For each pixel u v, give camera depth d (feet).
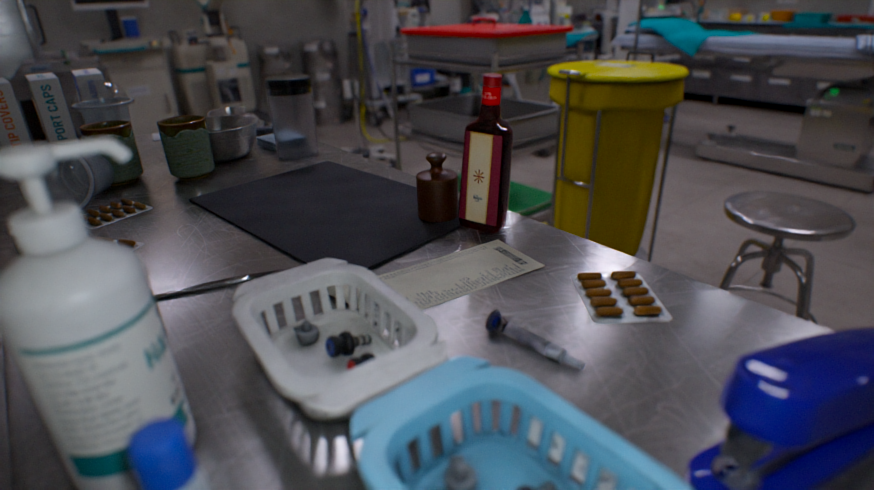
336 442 1.060
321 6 16.803
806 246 7.938
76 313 0.785
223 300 1.587
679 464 0.983
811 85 15.718
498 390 1.001
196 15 14.579
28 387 0.842
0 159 0.735
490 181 1.874
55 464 1.021
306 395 0.984
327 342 1.270
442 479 0.955
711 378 1.201
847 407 0.828
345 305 1.542
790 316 1.419
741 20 17.923
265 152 3.179
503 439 1.020
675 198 9.965
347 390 0.989
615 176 5.801
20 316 0.762
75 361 0.808
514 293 1.576
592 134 5.695
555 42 7.090
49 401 0.833
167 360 0.960
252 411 1.147
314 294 1.605
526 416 0.977
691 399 1.140
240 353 1.342
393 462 0.870
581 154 5.871
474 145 1.845
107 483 0.918
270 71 15.215
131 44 12.099
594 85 5.342
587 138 5.755
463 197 1.955
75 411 0.842
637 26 11.228
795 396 0.783
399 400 0.960
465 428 1.002
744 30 16.702
